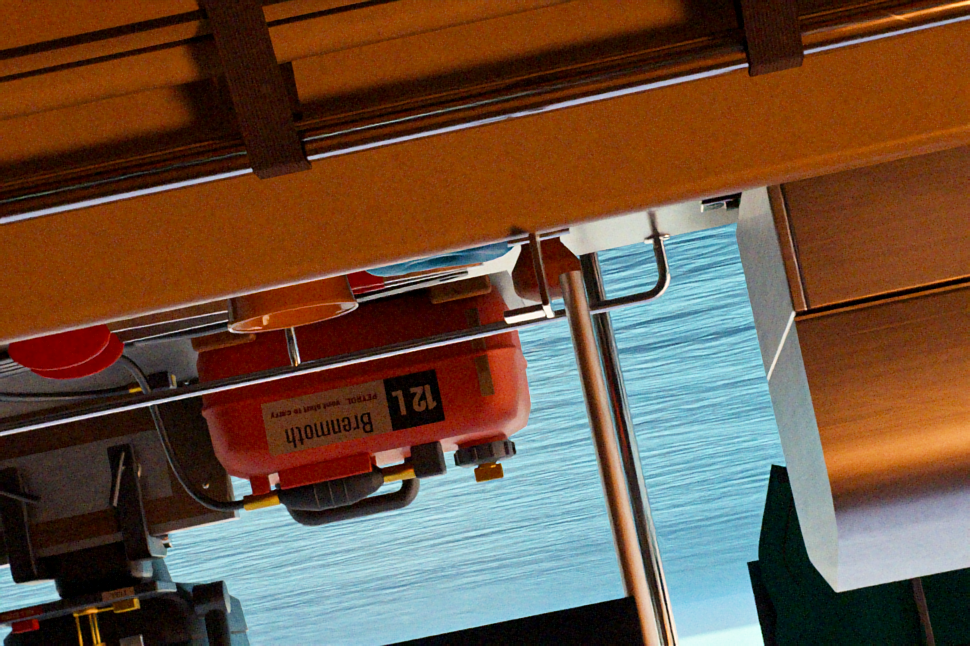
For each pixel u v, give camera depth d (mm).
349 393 2976
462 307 2977
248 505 3027
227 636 3409
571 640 1292
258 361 2987
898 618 3160
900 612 3161
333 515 3157
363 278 1689
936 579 3164
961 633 3152
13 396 3187
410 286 1786
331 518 3159
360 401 2974
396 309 2986
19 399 3200
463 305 2977
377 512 3160
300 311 1479
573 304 1300
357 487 3009
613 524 1289
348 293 1435
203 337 2968
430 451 3010
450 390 2970
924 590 3166
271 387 2983
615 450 1293
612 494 1289
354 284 1688
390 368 2973
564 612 1294
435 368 2972
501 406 2978
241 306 1424
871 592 3157
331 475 2999
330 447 2982
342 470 2998
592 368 1296
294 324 1480
